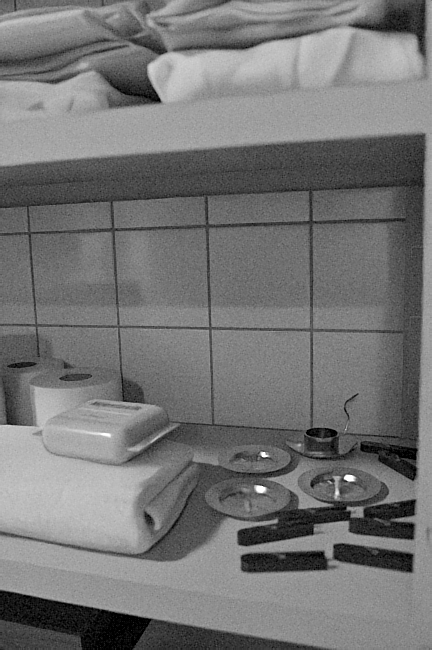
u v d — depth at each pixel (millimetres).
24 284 916
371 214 746
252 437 786
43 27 449
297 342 802
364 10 369
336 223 761
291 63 388
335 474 607
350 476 635
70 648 754
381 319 764
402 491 603
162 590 449
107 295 876
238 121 374
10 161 428
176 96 416
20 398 790
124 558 489
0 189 881
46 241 892
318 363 798
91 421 550
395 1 369
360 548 476
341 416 800
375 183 721
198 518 558
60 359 875
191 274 831
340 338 783
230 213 800
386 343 767
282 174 753
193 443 769
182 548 503
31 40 467
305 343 799
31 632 769
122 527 472
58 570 476
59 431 551
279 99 364
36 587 486
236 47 428
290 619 421
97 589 468
